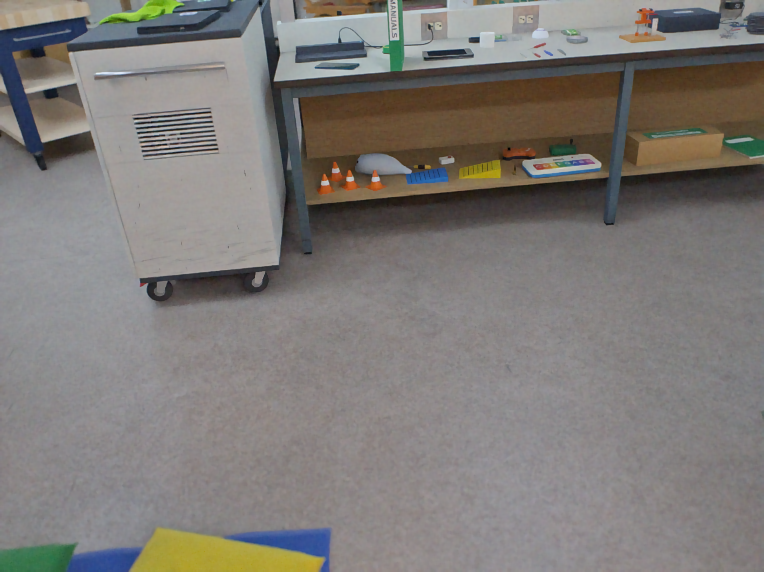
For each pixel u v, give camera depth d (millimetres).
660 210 3016
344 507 1642
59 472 1803
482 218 3054
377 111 3116
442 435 1842
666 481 1649
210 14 2211
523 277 2567
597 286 2476
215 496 1698
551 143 3188
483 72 2524
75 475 1790
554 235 2861
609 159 2956
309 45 2835
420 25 2897
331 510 1637
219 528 1608
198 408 2005
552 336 2217
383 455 1789
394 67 2439
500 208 3139
